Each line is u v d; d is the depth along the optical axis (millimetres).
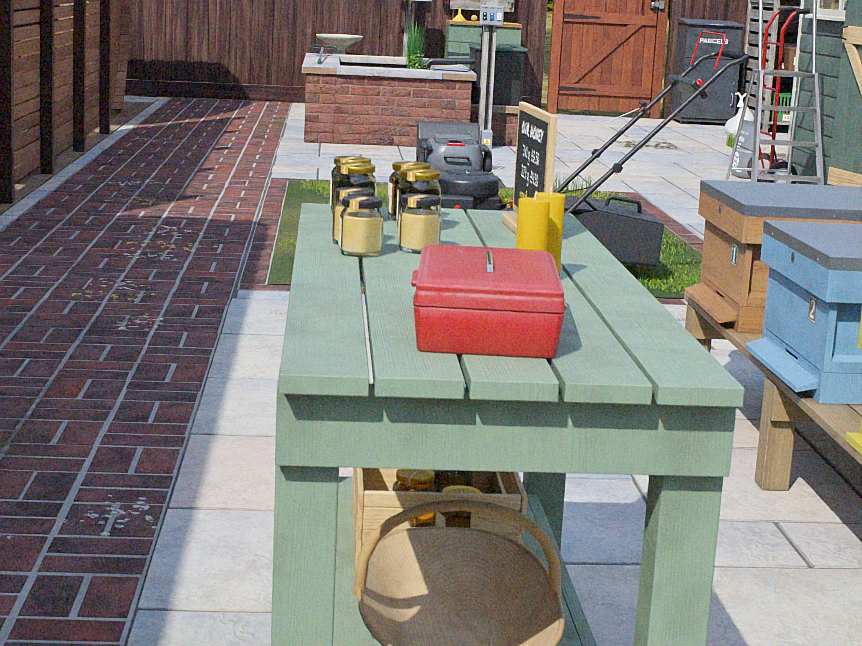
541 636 1934
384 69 10721
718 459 1632
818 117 8634
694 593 1690
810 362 3486
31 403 4137
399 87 10744
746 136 9976
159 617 2819
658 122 13906
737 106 13095
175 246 6567
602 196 8721
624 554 3256
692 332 4478
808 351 3495
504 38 13531
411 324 1793
